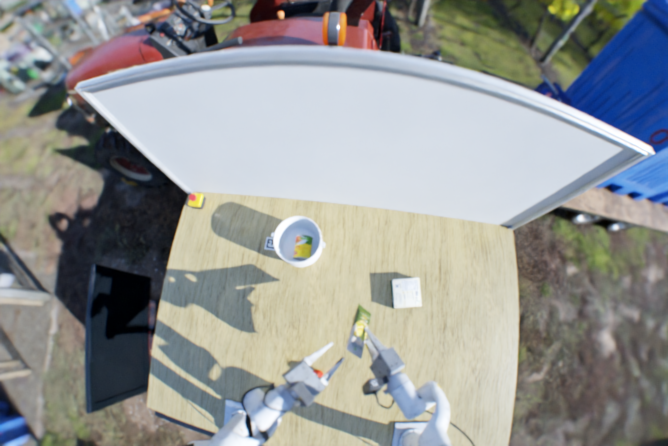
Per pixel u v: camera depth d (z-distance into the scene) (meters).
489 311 0.983
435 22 3.204
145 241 1.892
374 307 0.999
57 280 1.731
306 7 1.222
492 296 1.005
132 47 1.007
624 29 0.865
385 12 1.444
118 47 1.013
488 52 2.955
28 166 2.267
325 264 1.058
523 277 1.794
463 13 3.456
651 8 0.652
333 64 0.445
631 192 1.453
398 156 0.738
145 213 1.981
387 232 1.106
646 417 1.222
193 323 0.962
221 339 0.944
